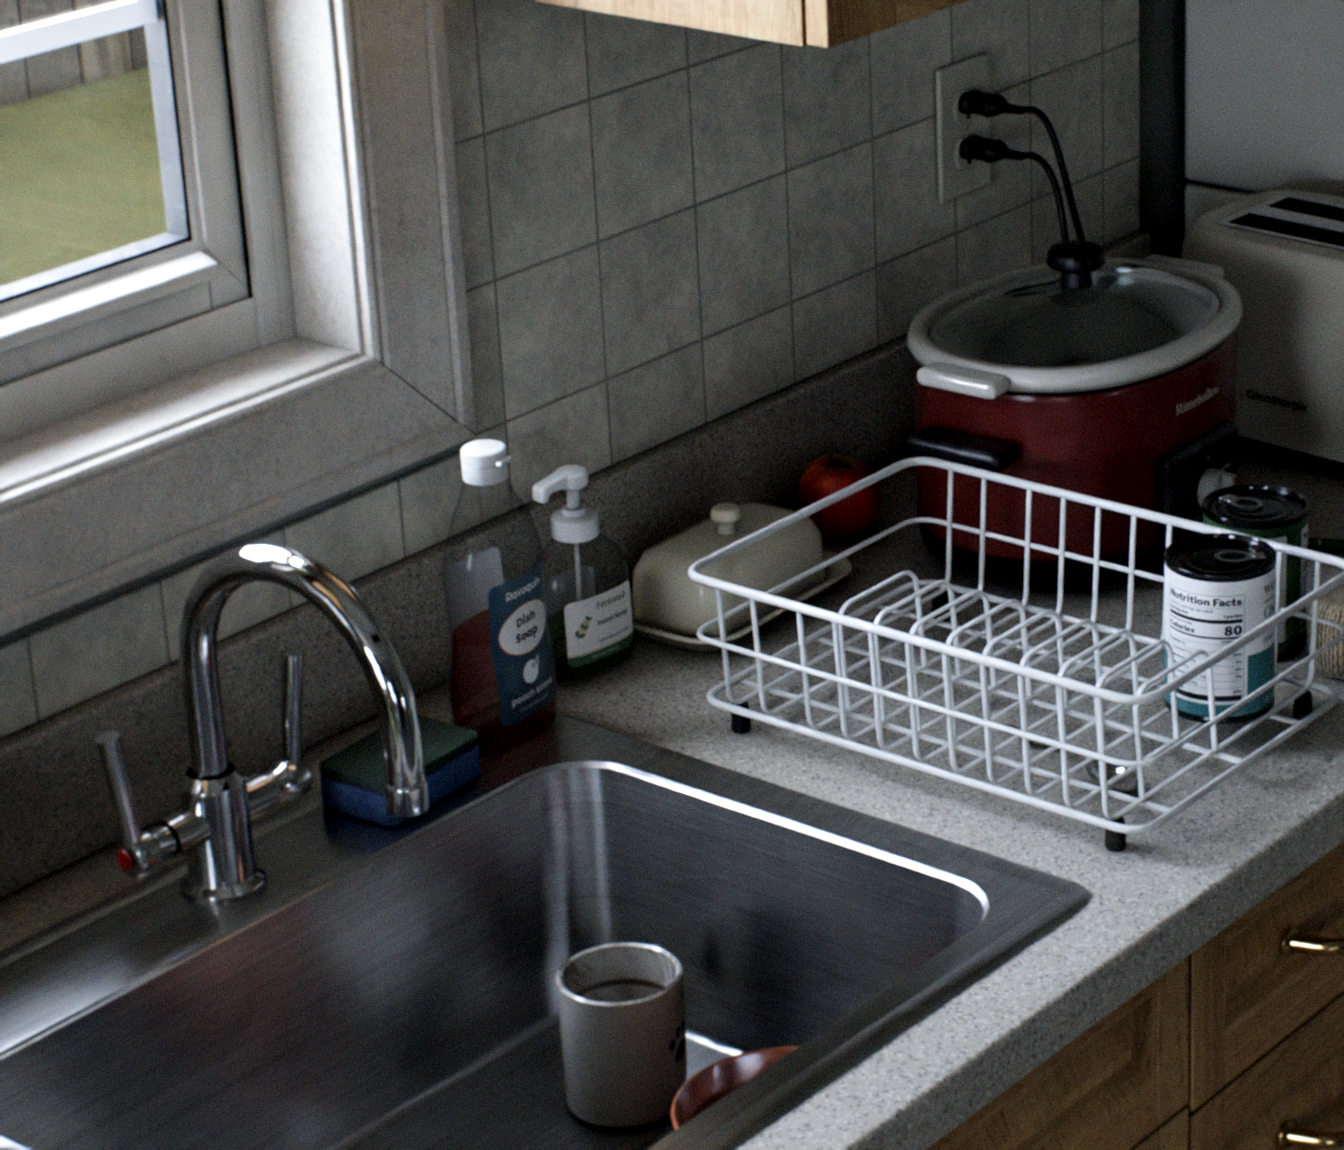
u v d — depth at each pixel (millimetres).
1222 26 2995
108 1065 2062
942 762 2328
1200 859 2190
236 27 2289
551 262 2482
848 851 2220
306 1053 2193
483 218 2415
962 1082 1964
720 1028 2334
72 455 2182
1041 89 2932
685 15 2241
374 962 2230
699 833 2299
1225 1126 2306
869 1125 1907
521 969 2344
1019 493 2546
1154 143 3107
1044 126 2947
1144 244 3090
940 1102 1949
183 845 2128
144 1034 2081
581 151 2482
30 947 2111
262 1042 2160
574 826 2348
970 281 2907
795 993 2282
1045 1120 2116
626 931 2365
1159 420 2557
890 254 2808
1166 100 3108
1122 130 3046
